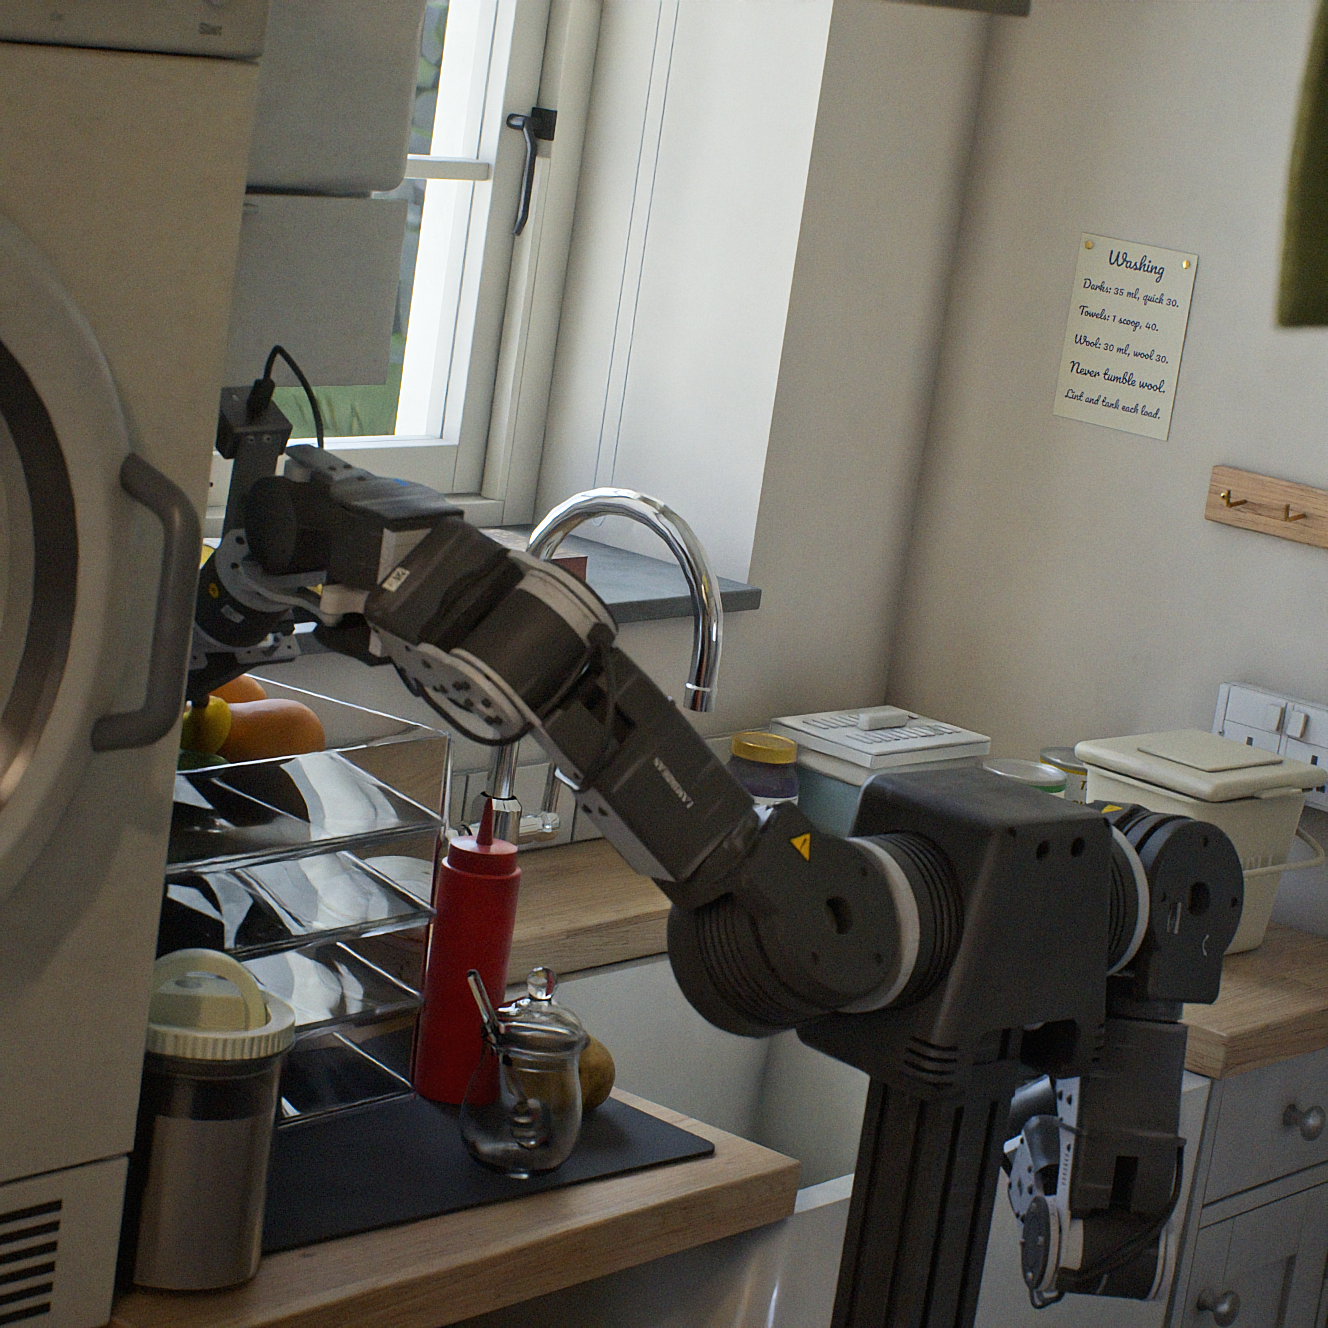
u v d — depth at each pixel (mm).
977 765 3538
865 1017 2131
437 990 2512
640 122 3421
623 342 3452
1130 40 3378
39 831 1890
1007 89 3464
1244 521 3323
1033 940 2120
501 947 2508
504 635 1973
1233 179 3321
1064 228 3436
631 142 3429
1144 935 2216
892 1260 2183
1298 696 3317
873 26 3331
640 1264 2600
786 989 2019
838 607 3503
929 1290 2191
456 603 2013
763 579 3399
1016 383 3481
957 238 3511
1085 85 3411
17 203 1841
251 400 2175
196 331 1957
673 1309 2584
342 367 2474
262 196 2380
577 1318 2641
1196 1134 2973
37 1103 2001
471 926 2496
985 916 2088
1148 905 2203
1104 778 3168
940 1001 2094
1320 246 1027
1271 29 3287
